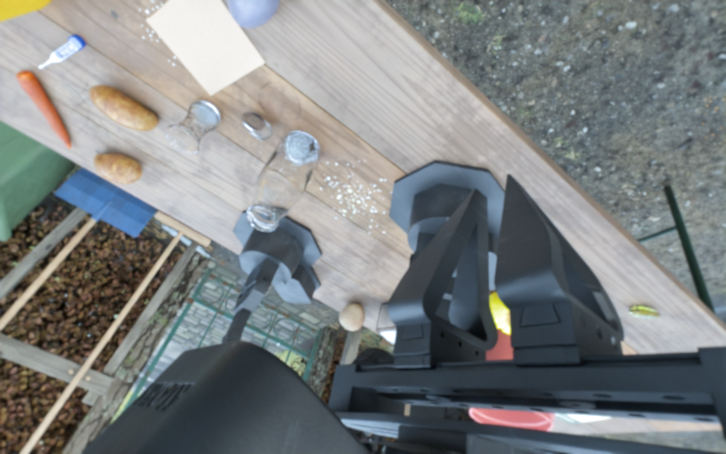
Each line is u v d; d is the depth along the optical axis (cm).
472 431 9.4
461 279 17.6
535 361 10.7
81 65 61.5
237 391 5.3
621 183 138.2
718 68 103.9
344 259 85.6
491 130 52.5
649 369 8.7
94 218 196.1
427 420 10.5
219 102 60.4
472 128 52.9
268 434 5.2
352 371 16.7
